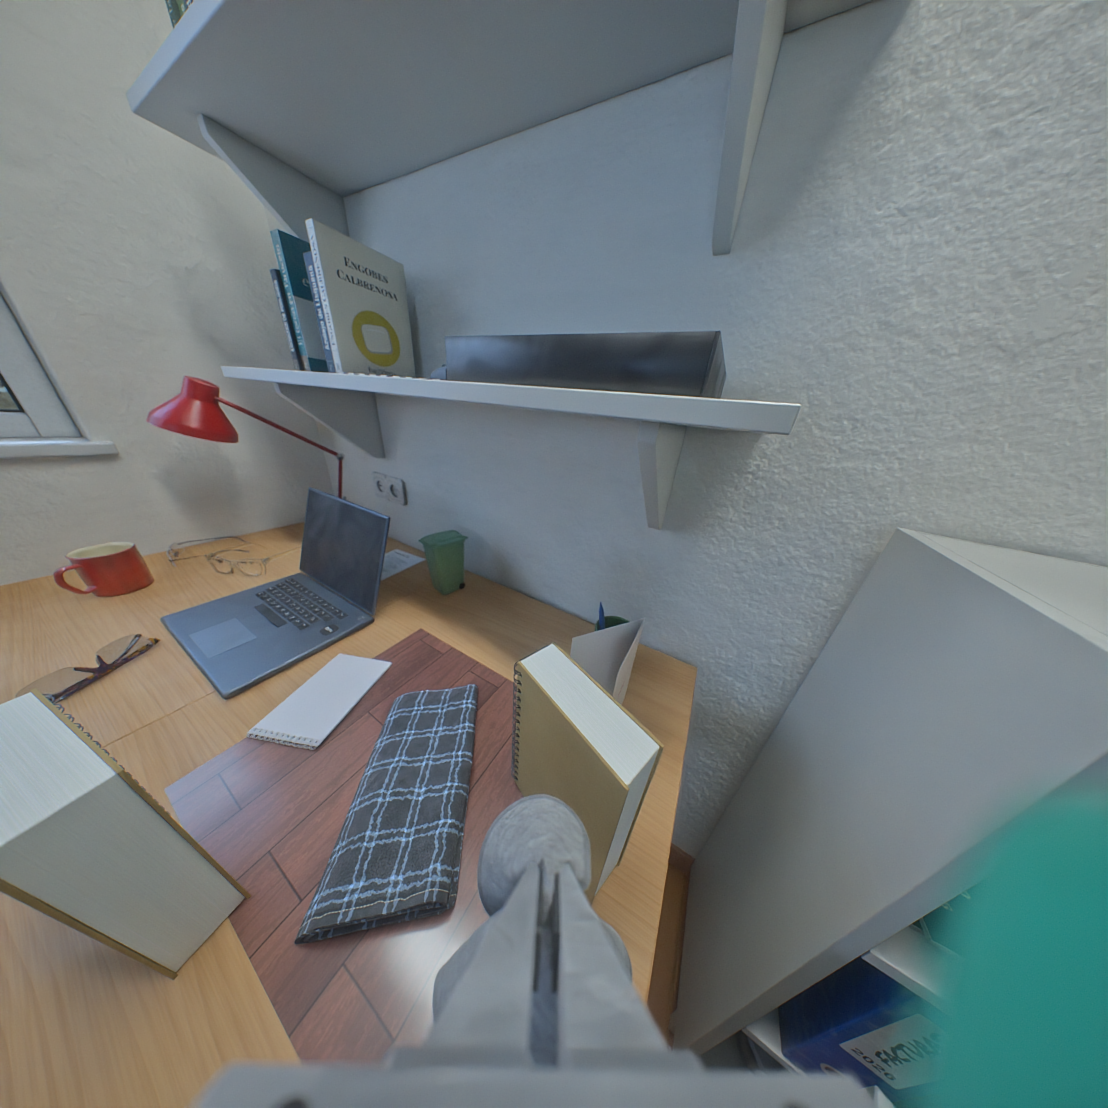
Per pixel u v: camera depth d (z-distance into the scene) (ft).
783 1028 1.323
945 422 1.134
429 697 1.459
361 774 1.223
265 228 2.634
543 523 2.237
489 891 0.513
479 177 1.655
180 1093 0.650
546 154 1.470
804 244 1.159
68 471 2.143
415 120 1.485
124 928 0.666
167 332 2.344
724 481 1.561
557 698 0.862
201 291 2.430
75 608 1.897
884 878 0.844
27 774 0.589
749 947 1.388
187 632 1.749
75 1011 0.720
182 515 2.664
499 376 1.104
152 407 2.377
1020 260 0.950
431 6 1.048
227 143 1.666
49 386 2.119
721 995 1.500
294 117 1.540
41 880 0.548
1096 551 1.063
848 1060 1.100
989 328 1.019
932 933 0.908
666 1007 2.107
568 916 0.306
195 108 1.549
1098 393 0.960
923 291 1.060
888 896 0.817
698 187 1.250
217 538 2.747
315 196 2.021
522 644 1.991
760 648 1.756
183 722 1.340
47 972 0.763
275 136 1.671
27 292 1.867
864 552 1.378
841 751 1.180
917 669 0.948
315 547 2.302
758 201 1.181
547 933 0.334
